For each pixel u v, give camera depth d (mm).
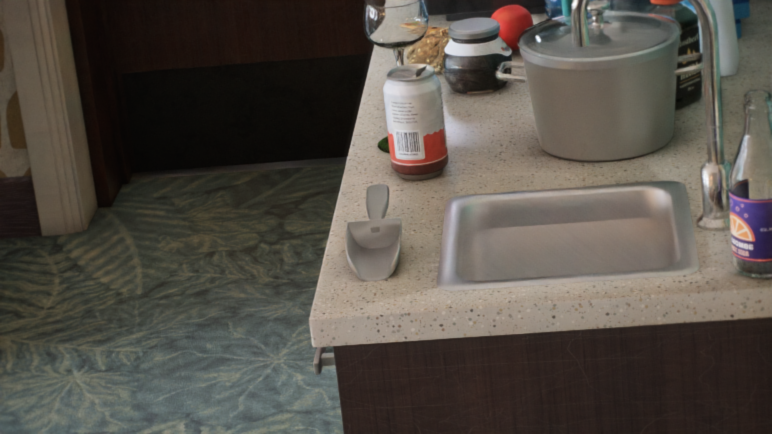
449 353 2163
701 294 2118
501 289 2173
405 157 2473
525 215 2410
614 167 2461
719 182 2242
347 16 5154
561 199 2400
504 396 2177
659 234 2404
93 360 4347
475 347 2159
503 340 2154
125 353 4363
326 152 5284
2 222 5022
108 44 5178
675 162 2456
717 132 2232
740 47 2824
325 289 2219
